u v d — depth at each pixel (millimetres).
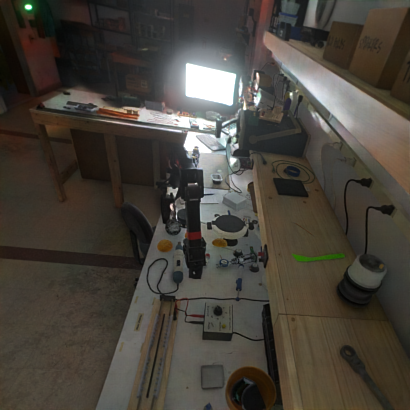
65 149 3927
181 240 1425
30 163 3500
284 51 1126
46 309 2027
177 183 1330
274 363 946
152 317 1048
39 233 2599
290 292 721
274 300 714
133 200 3242
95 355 1833
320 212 1053
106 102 2884
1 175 3205
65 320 1986
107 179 3355
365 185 843
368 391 552
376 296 759
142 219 1597
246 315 1138
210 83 2758
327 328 653
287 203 1065
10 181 3145
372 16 577
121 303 2166
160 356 940
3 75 5204
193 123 2686
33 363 1739
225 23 7230
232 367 963
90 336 1926
